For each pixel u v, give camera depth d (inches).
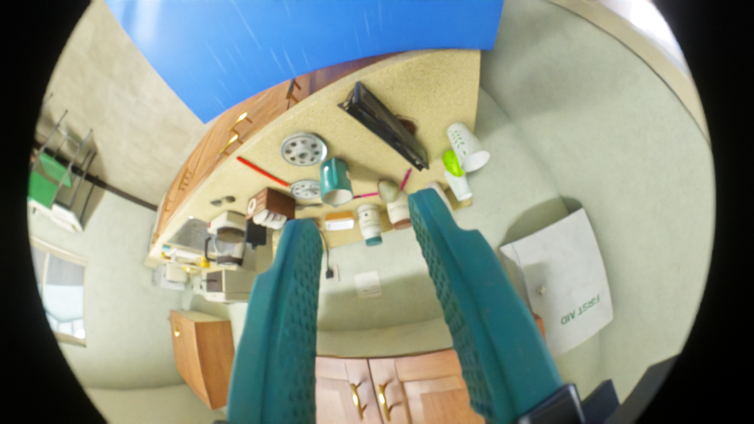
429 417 9.33
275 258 2.07
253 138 13.43
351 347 18.13
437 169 22.82
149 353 25.12
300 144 13.94
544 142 21.83
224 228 21.35
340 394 13.09
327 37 6.83
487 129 30.99
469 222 26.89
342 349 17.68
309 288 2.08
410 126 15.22
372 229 26.07
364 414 11.24
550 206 21.74
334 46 7.38
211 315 42.80
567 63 10.11
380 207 30.50
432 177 24.54
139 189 44.12
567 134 15.81
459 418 8.28
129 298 29.00
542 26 10.02
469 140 13.99
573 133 14.55
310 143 14.12
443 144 18.28
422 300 25.30
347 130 14.42
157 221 45.44
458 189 21.82
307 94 15.67
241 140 18.74
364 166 19.47
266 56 6.77
